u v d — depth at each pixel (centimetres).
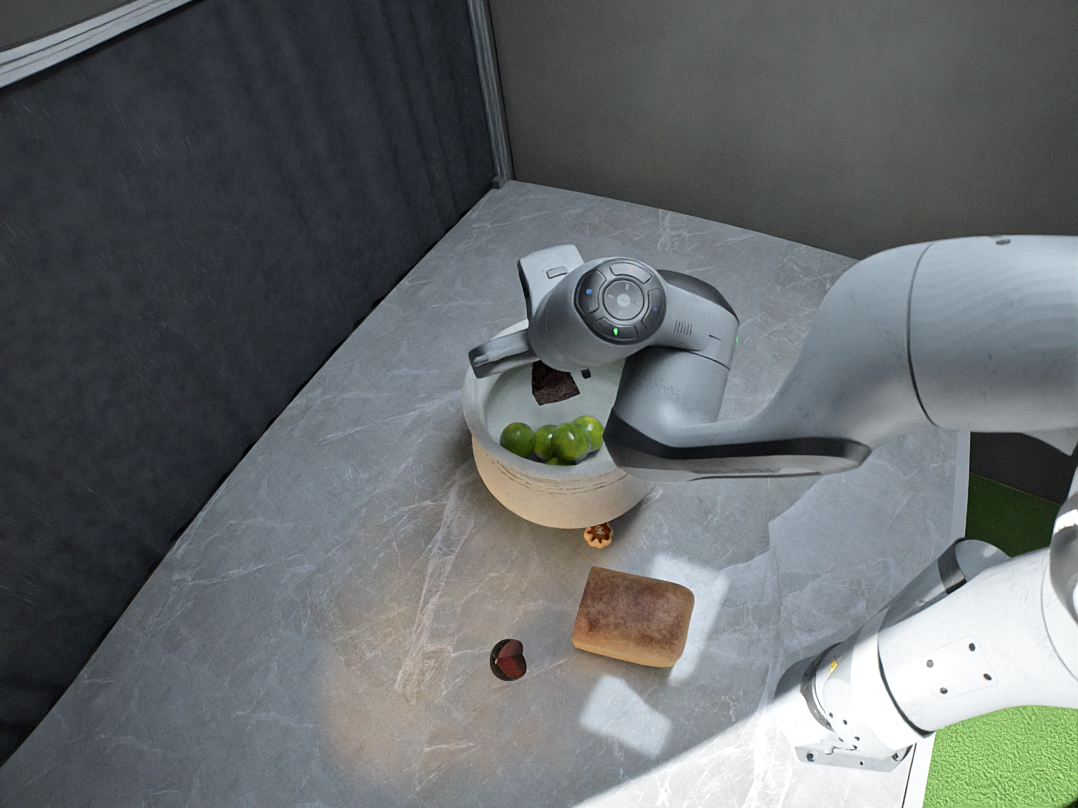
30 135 56.3
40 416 69.0
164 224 79.1
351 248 122.4
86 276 70.1
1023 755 115.3
